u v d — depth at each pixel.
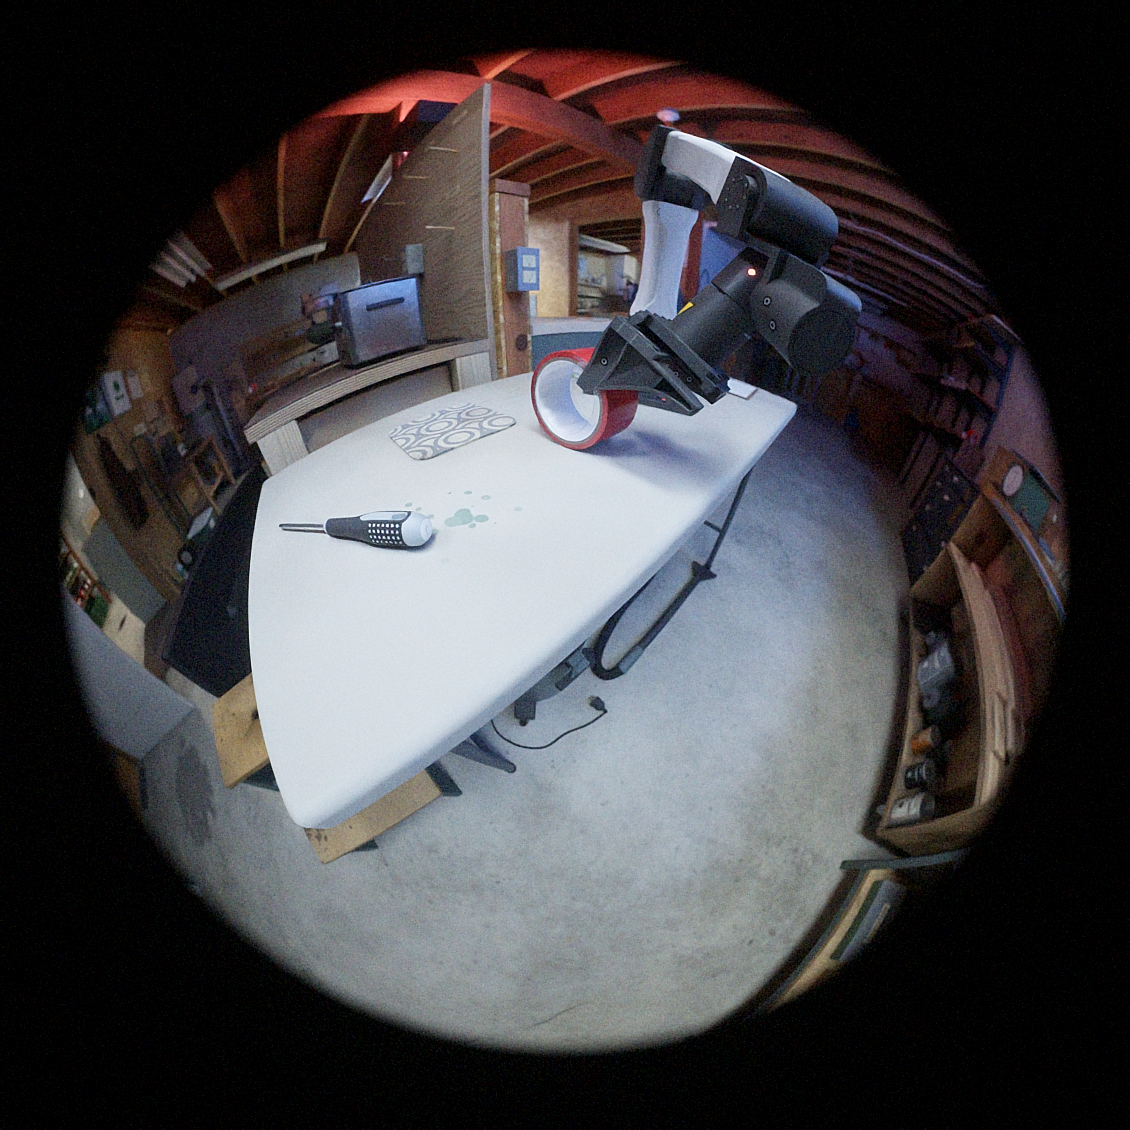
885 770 0.455
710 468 0.312
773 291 0.107
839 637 0.894
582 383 0.258
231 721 0.281
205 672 0.306
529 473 0.294
